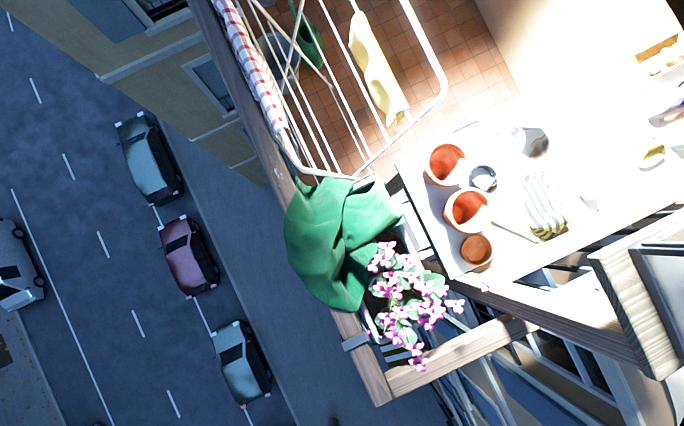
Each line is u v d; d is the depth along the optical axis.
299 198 0.635
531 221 0.775
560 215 0.761
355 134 1.671
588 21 1.201
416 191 0.806
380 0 1.698
